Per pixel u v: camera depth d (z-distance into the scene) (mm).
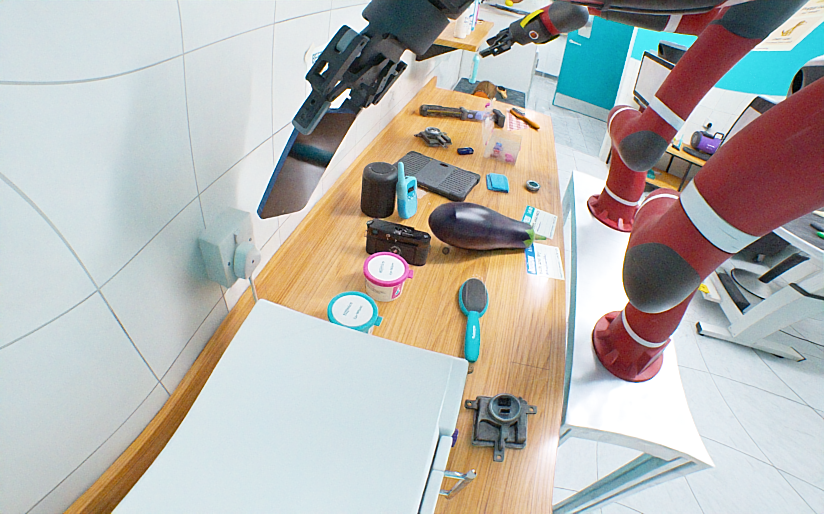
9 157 240
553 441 551
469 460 521
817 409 1636
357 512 253
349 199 1040
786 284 2462
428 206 1058
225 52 436
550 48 6016
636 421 595
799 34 2626
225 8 397
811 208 308
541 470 505
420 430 329
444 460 307
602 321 799
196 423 289
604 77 4561
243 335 385
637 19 818
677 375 684
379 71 371
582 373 693
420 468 296
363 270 762
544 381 656
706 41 664
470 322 733
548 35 866
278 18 523
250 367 355
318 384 356
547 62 6184
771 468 1374
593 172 3498
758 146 306
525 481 490
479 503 459
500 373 667
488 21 2339
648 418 600
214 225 523
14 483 318
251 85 527
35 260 267
